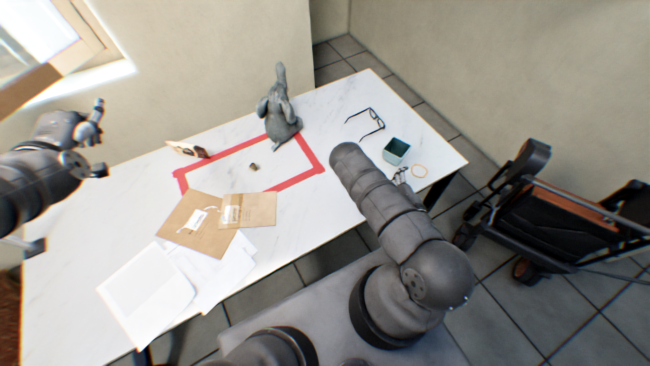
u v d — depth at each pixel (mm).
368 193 542
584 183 1524
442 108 2216
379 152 1164
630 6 1083
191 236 966
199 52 1257
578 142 1459
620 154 1323
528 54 1483
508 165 1334
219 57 1321
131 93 1239
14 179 296
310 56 1586
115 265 918
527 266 1456
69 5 1008
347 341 550
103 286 882
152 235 974
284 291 1547
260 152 1169
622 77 1195
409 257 442
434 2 1848
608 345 1394
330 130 1233
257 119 1274
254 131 1234
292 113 1121
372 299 508
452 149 1169
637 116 1209
